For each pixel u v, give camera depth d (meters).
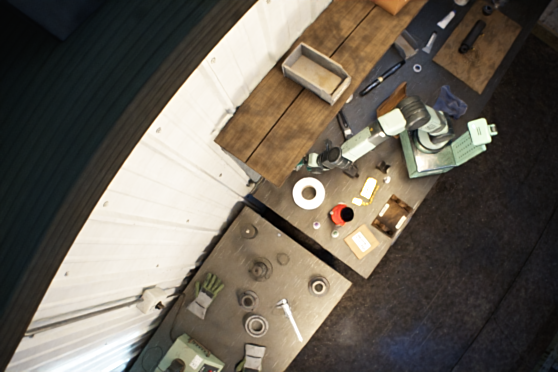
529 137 2.686
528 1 1.838
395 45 1.840
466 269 2.683
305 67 1.102
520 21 1.837
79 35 0.156
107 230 0.930
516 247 2.663
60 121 0.154
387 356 2.695
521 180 2.679
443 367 2.663
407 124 1.155
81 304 1.036
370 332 2.710
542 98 2.689
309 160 1.423
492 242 2.678
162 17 0.153
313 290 1.853
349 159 1.335
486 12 1.802
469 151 1.426
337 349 2.720
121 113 0.153
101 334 1.344
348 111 1.878
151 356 1.931
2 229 0.154
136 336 1.759
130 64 0.153
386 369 2.691
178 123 0.904
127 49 0.153
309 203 1.817
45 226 0.152
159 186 1.051
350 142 1.290
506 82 2.714
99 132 0.152
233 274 1.920
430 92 1.855
